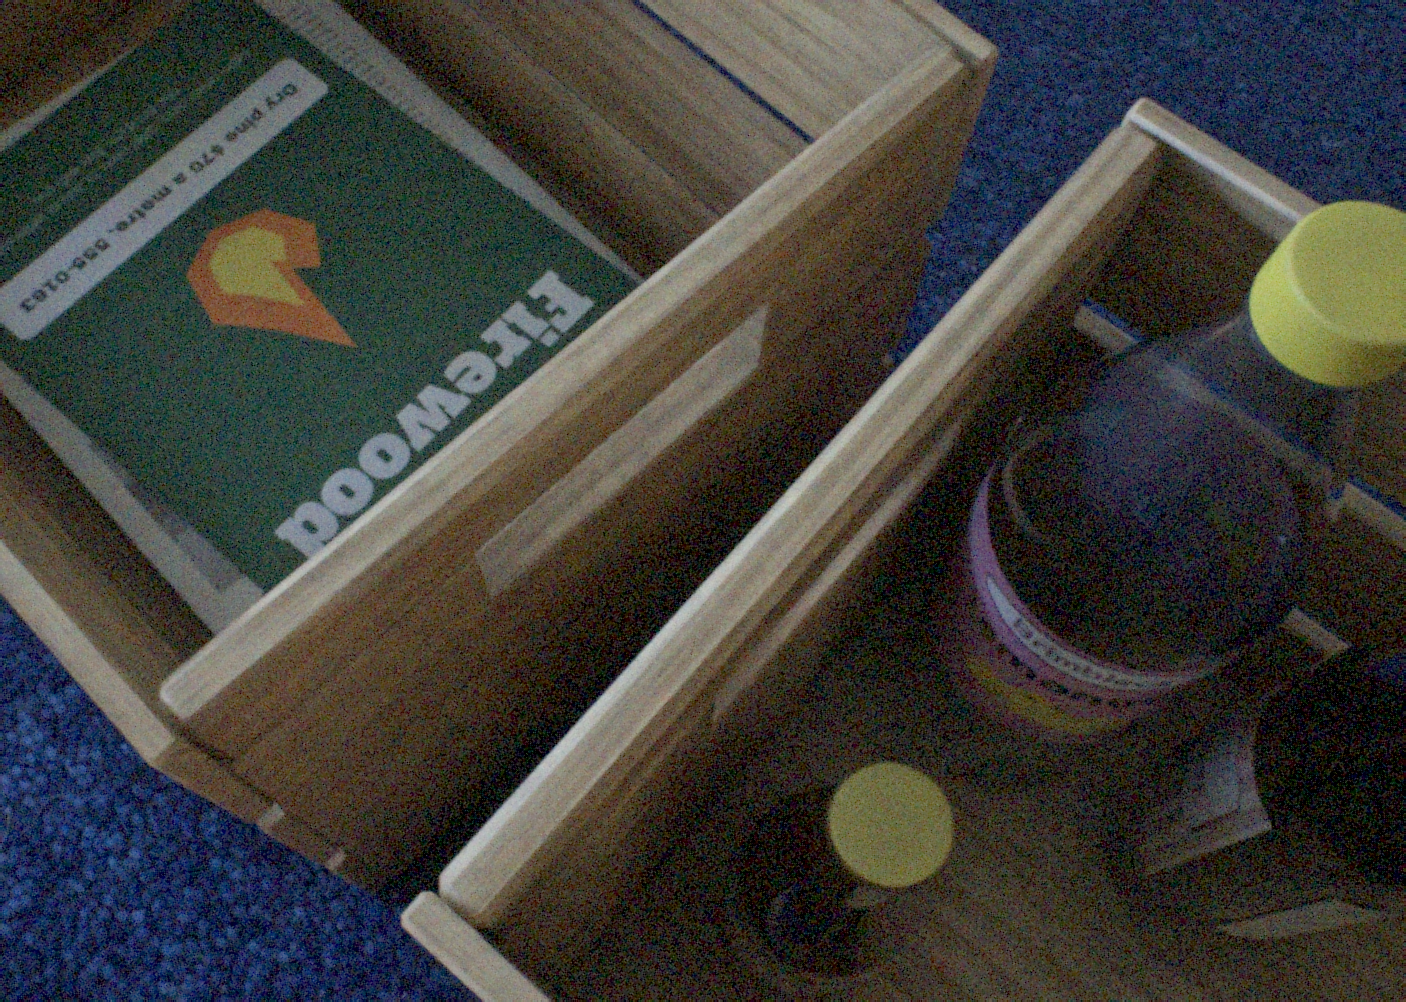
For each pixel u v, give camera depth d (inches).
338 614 12.58
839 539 13.37
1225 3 28.54
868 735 22.08
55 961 20.91
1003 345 13.89
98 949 20.98
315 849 17.21
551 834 11.73
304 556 22.16
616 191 24.40
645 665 12.32
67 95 25.72
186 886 21.36
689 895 21.07
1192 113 27.43
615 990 20.52
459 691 17.00
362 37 26.34
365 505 22.52
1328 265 10.64
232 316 23.87
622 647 21.84
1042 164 26.90
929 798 12.90
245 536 22.28
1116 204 14.40
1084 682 15.72
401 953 21.02
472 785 20.94
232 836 21.67
